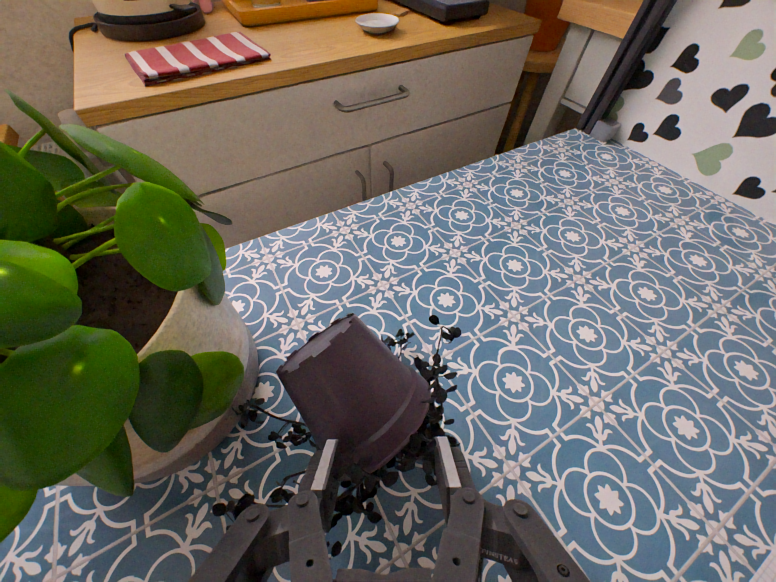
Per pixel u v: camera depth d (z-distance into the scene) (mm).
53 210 144
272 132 519
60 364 105
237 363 170
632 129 506
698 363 290
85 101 389
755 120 389
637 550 209
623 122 513
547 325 312
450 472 137
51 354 104
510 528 110
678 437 252
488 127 791
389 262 360
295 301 325
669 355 295
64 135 167
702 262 367
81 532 210
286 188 610
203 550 206
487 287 340
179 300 161
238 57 460
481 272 353
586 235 391
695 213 420
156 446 143
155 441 141
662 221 410
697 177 459
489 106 739
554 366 286
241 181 551
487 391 272
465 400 267
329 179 648
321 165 614
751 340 306
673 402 268
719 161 432
